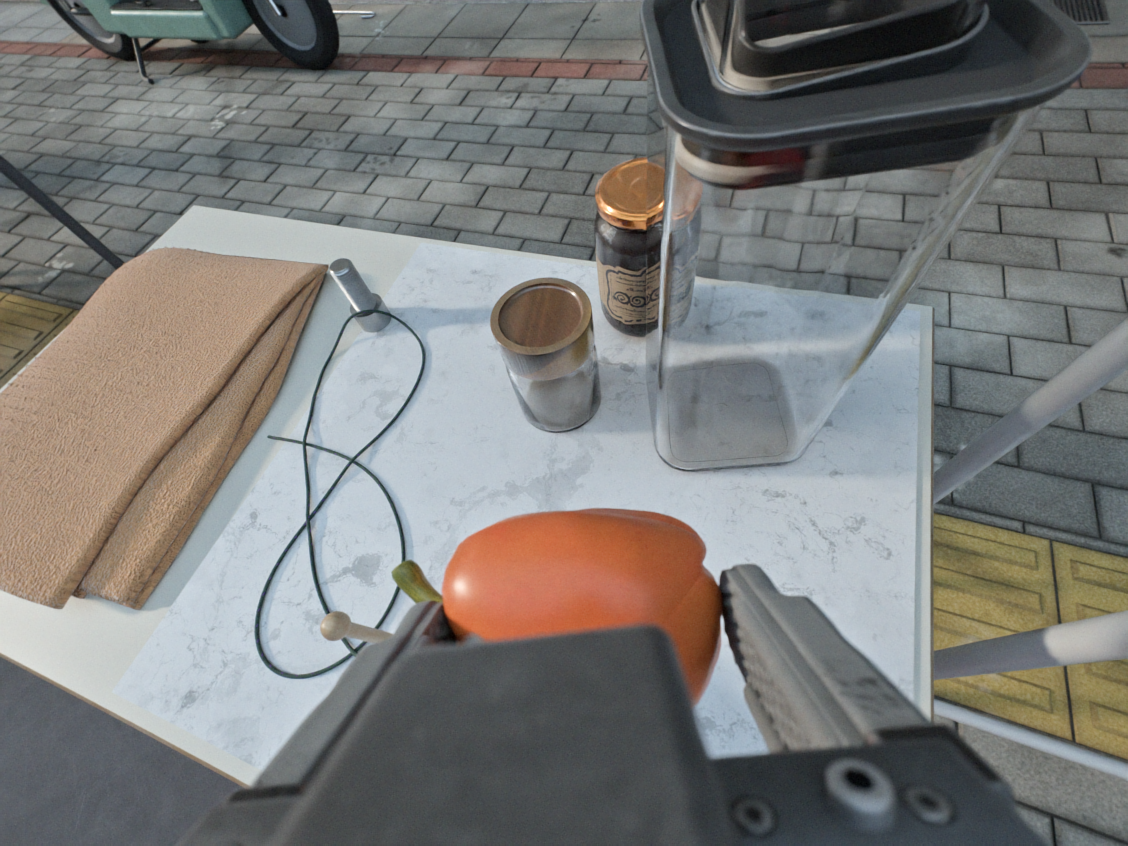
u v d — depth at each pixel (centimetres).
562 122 161.5
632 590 12.5
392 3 229.6
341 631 21.0
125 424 40.7
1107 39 143.7
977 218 116.7
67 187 182.0
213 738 29.6
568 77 175.7
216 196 166.7
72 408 42.5
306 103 191.5
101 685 32.3
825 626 10.2
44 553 35.2
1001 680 72.0
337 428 40.0
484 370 41.0
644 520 14.7
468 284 46.5
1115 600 75.5
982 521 83.3
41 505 37.5
